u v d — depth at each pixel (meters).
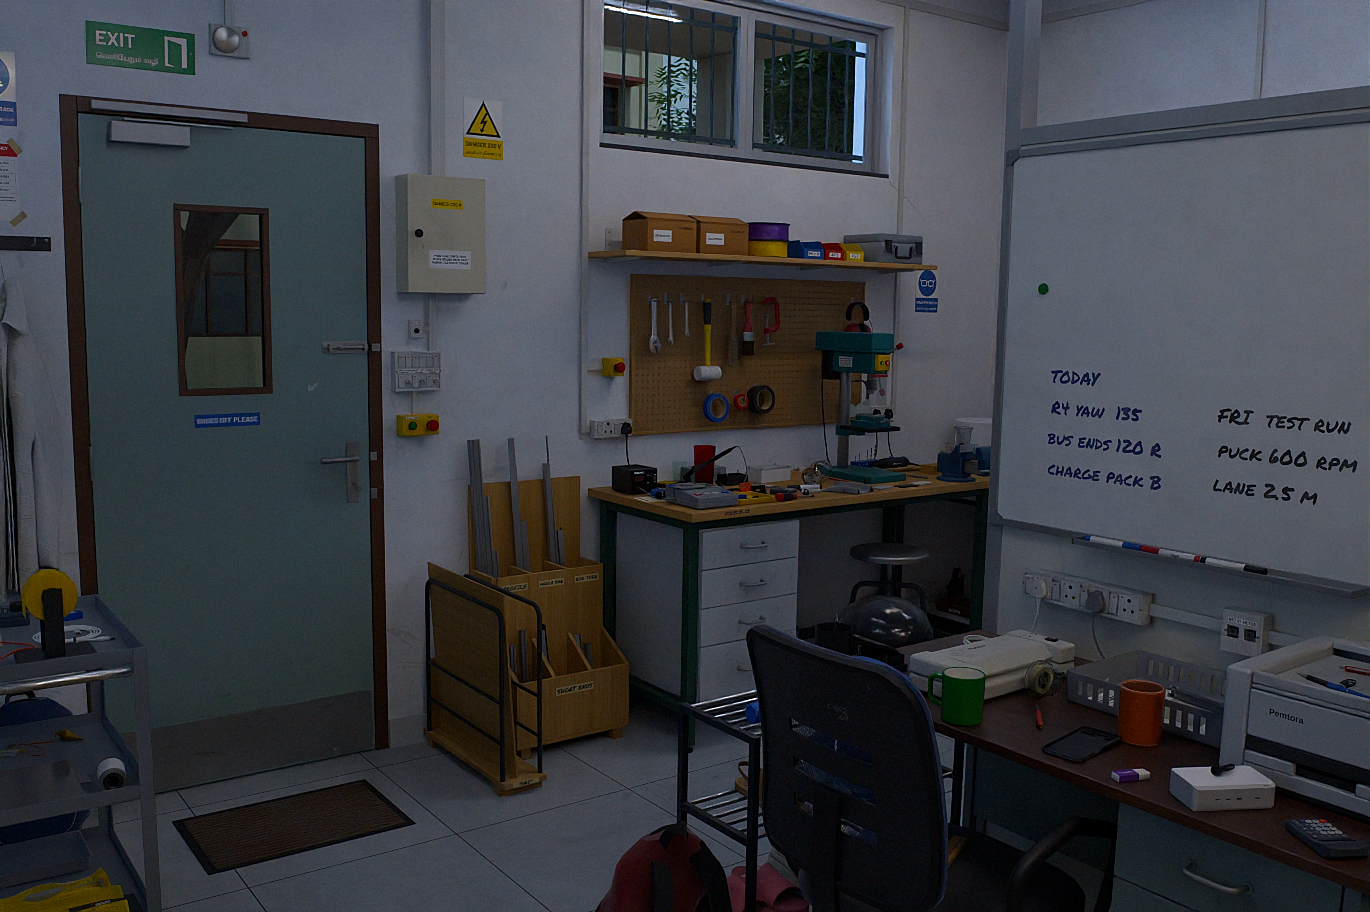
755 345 4.842
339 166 3.772
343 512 3.911
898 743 1.947
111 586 3.509
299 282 3.740
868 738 1.989
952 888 2.238
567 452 4.392
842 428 4.774
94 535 3.475
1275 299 2.271
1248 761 1.954
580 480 4.439
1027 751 2.108
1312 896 1.727
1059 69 5.322
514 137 4.119
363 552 3.968
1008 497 2.824
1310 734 1.870
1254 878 1.800
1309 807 1.869
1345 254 2.159
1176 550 2.471
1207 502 2.414
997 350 2.835
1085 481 2.648
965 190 5.499
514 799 3.688
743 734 2.608
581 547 4.475
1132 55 5.022
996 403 2.828
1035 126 2.769
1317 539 2.235
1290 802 1.889
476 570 4.166
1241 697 1.962
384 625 4.037
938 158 5.370
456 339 4.078
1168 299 2.455
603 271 4.394
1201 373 2.406
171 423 3.559
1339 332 2.177
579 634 4.260
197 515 3.635
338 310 3.824
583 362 4.372
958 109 5.412
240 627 3.752
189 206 3.515
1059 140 2.655
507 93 4.084
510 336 4.199
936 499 4.707
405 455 4.016
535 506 4.303
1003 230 2.779
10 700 3.376
